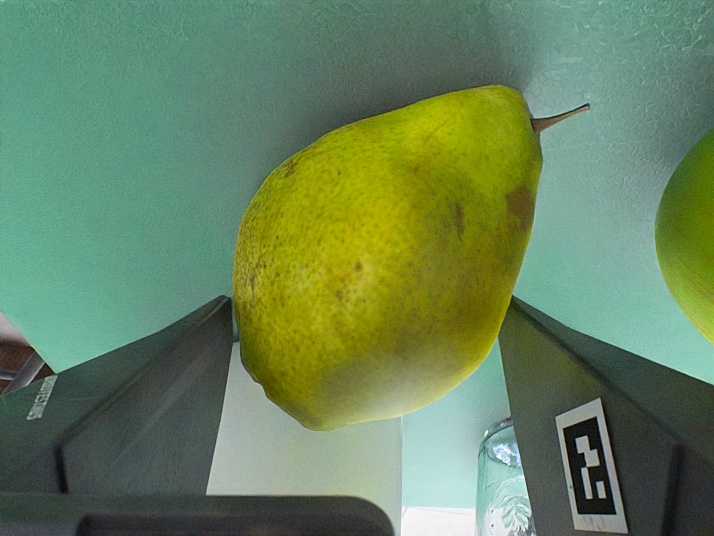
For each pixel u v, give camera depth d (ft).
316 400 0.361
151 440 0.285
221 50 0.448
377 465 0.607
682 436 0.208
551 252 0.574
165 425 0.302
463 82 0.450
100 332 0.745
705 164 0.381
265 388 0.383
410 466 0.953
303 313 0.344
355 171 0.364
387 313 0.326
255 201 0.409
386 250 0.327
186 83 0.471
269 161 0.522
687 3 0.392
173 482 0.313
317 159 0.381
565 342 0.314
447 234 0.336
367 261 0.328
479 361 0.371
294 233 0.358
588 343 0.312
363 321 0.329
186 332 0.341
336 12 0.418
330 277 0.334
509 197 0.370
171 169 0.538
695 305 0.393
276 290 0.359
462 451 0.898
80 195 0.572
